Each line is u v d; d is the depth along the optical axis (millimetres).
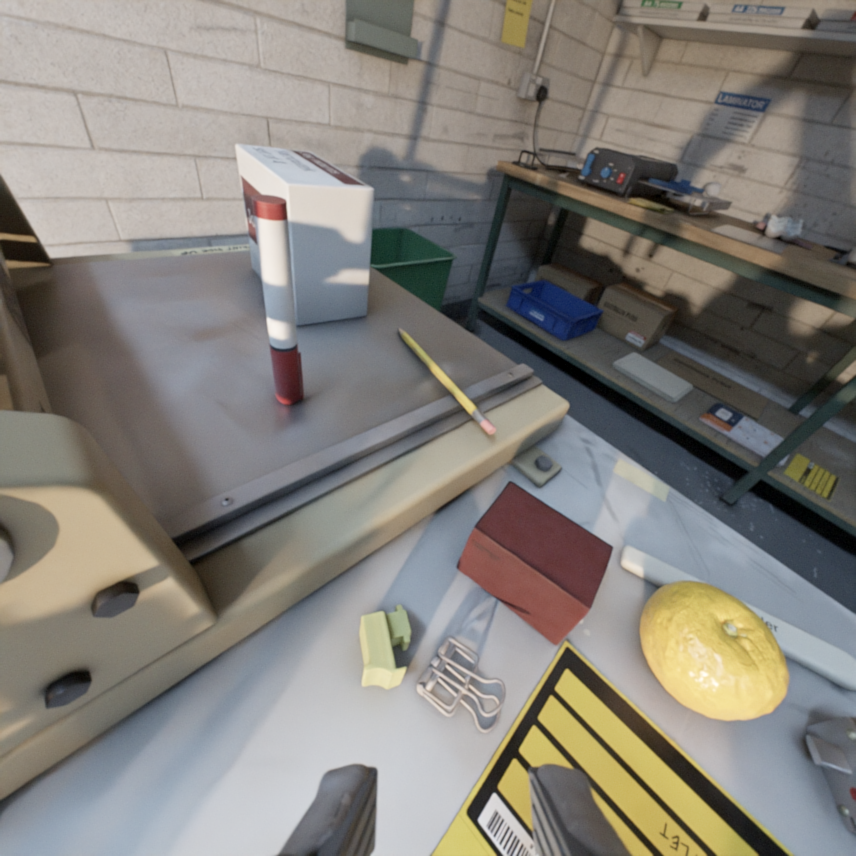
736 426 1546
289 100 1151
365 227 341
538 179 1602
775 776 202
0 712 118
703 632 200
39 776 156
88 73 870
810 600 291
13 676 114
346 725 186
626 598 264
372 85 1279
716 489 1590
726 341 1936
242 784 165
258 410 271
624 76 1866
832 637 270
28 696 122
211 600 178
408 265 1363
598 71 1949
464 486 290
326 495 233
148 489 210
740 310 1852
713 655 193
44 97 849
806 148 1524
